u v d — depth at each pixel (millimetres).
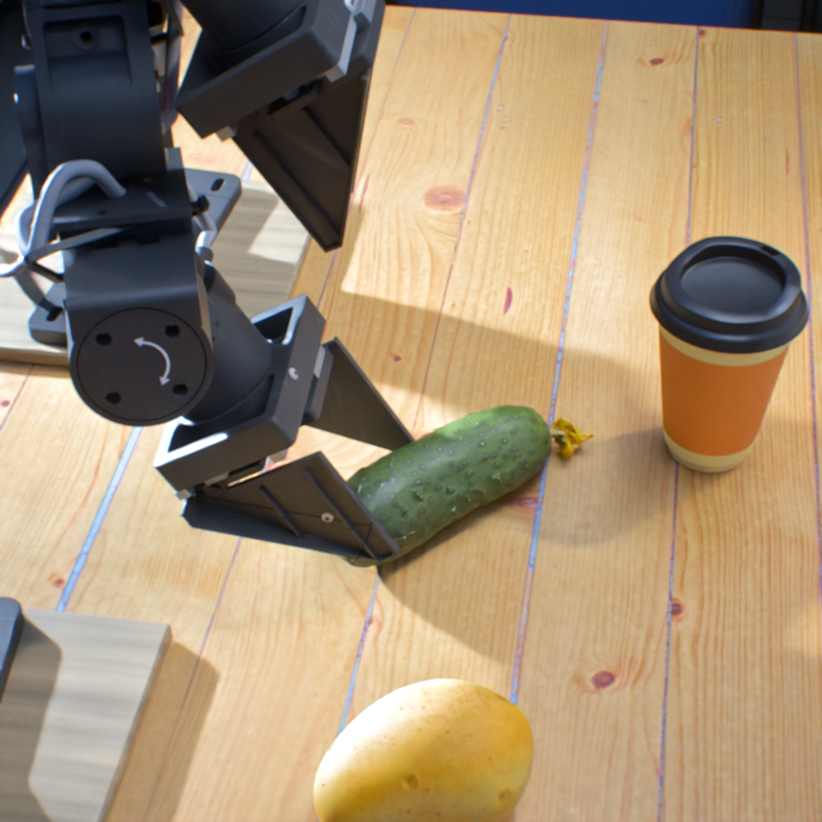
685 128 1157
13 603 789
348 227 1067
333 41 644
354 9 676
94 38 690
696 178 1108
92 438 911
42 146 691
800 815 718
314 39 634
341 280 1022
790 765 738
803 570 830
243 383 770
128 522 860
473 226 1066
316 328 812
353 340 976
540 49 1247
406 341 975
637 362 958
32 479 886
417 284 1018
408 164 1124
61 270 740
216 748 748
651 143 1142
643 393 937
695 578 826
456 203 1087
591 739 750
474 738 675
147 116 686
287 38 640
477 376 950
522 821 716
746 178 1107
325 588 823
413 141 1147
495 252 1044
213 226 827
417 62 1233
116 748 735
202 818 719
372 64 659
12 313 981
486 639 797
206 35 700
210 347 677
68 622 793
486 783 673
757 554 839
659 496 872
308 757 744
